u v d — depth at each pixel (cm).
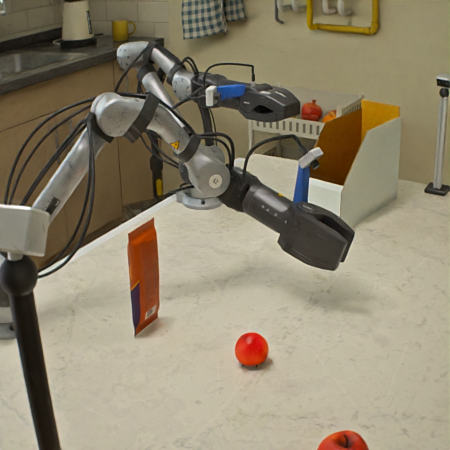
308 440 98.3
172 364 116.7
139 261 118.7
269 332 125.3
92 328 127.2
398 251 154.1
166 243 160.3
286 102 152.1
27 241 42.5
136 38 333.9
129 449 97.1
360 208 168.0
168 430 101.0
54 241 297.0
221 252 155.5
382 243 158.1
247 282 142.6
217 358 118.1
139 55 175.7
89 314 131.8
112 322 129.2
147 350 120.6
